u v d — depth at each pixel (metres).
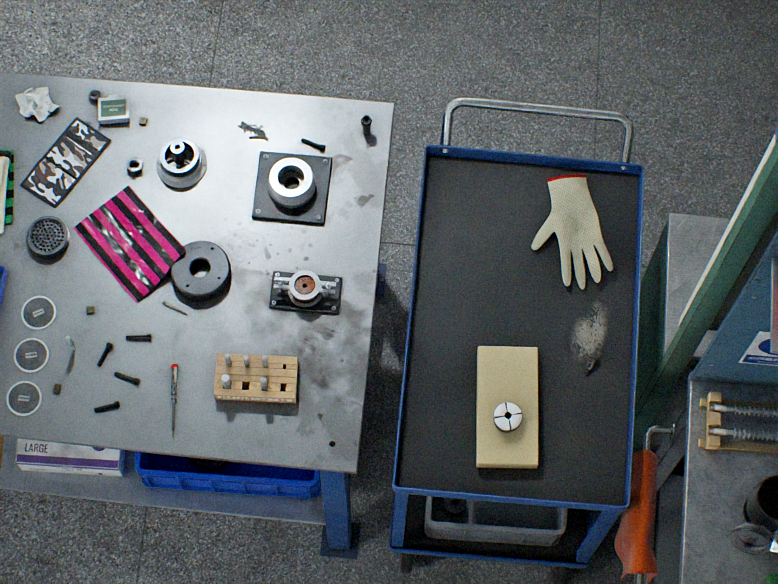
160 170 3.090
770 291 2.504
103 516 3.709
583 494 2.957
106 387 2.937
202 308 2.995
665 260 3.143
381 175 3.096
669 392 3.167
